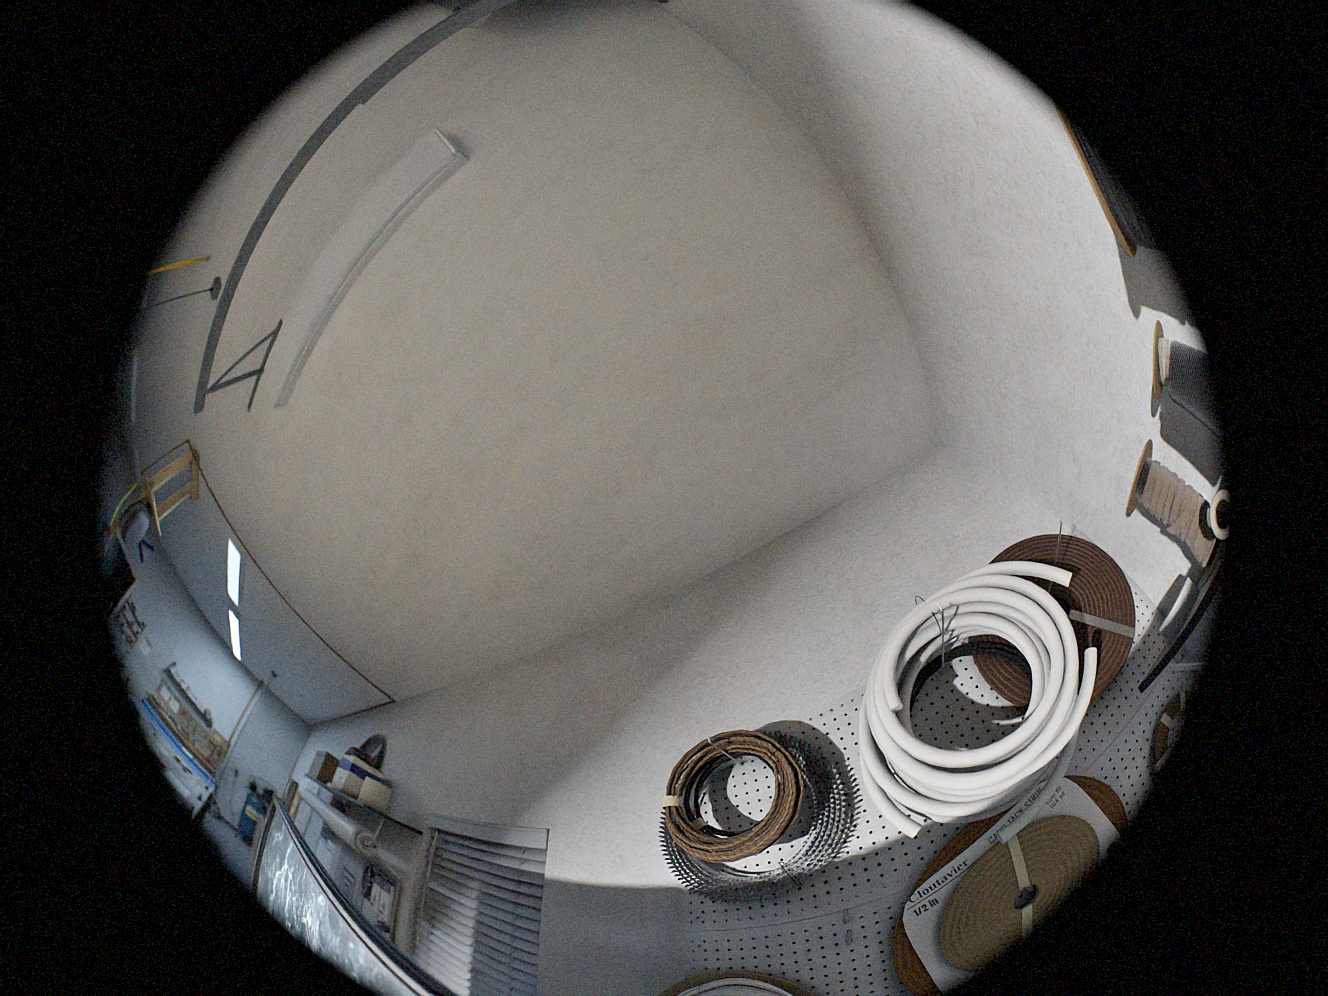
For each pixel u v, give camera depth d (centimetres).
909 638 50.3
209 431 83.1
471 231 71.4
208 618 198.5
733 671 90.9
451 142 49.9
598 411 101.3
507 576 130.6
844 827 40.7
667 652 110.7
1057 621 28.3
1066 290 23.5
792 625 91.8
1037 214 18.6
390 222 60.8
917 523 89.0
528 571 129.4
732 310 87.6
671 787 59.4
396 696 190.6
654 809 66.3
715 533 122.6
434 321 83.9
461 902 50.3
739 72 44.5
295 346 70.8
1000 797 20.6
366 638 157.0
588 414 101.6
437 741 132.0
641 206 72.2
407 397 94.8
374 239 61.9
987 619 42.4
